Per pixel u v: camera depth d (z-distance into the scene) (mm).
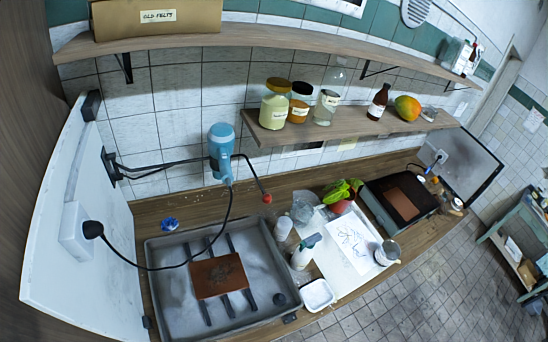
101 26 308
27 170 279
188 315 676
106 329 335
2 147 209
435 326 1518
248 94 762
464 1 768
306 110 748
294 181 1220
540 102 1614
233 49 625
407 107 959
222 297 749
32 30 262
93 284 356
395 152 1504
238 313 719
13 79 229
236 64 665
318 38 564
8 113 224
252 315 722
